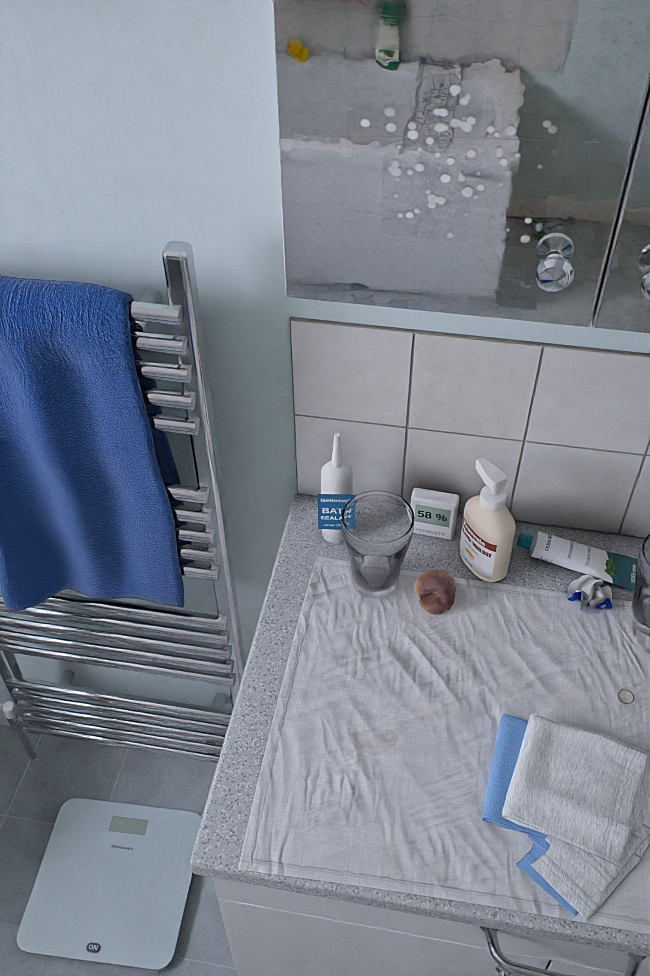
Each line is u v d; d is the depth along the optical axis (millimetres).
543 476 1211
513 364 1090
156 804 1892
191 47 896
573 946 1005
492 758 1022
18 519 1283
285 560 1236
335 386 1164
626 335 1043
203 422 1136
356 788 1007
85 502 1233
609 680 1102
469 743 1044
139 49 907
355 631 1153
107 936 1690
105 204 1041
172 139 969
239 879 955
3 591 1337
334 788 1007
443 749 1039
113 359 1047
